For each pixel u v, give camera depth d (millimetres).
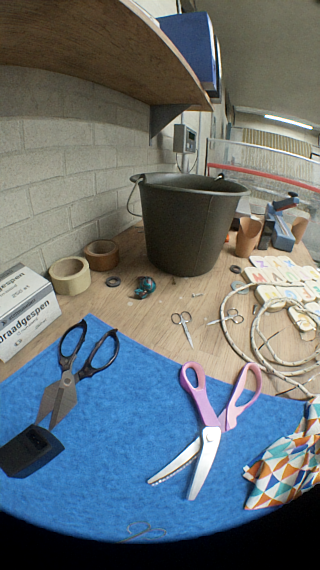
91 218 548
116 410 182
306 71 1075
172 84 391
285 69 1358
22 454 73
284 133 3830
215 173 2810
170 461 109
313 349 215
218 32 1120
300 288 363
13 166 293
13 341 237
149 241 480
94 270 486
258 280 410
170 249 430
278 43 836
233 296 393
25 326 260
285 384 177
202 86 407
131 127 588
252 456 85
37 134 313
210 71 350
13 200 316
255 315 332
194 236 391
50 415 159
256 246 620
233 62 1814
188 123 1106
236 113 4401
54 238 441
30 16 73
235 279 450
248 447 102
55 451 98
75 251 521
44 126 320
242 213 686
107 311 361
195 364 237
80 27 131
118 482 80
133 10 104
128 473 94
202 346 282
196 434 142
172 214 379
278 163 2334
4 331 220
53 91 297
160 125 672
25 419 141
